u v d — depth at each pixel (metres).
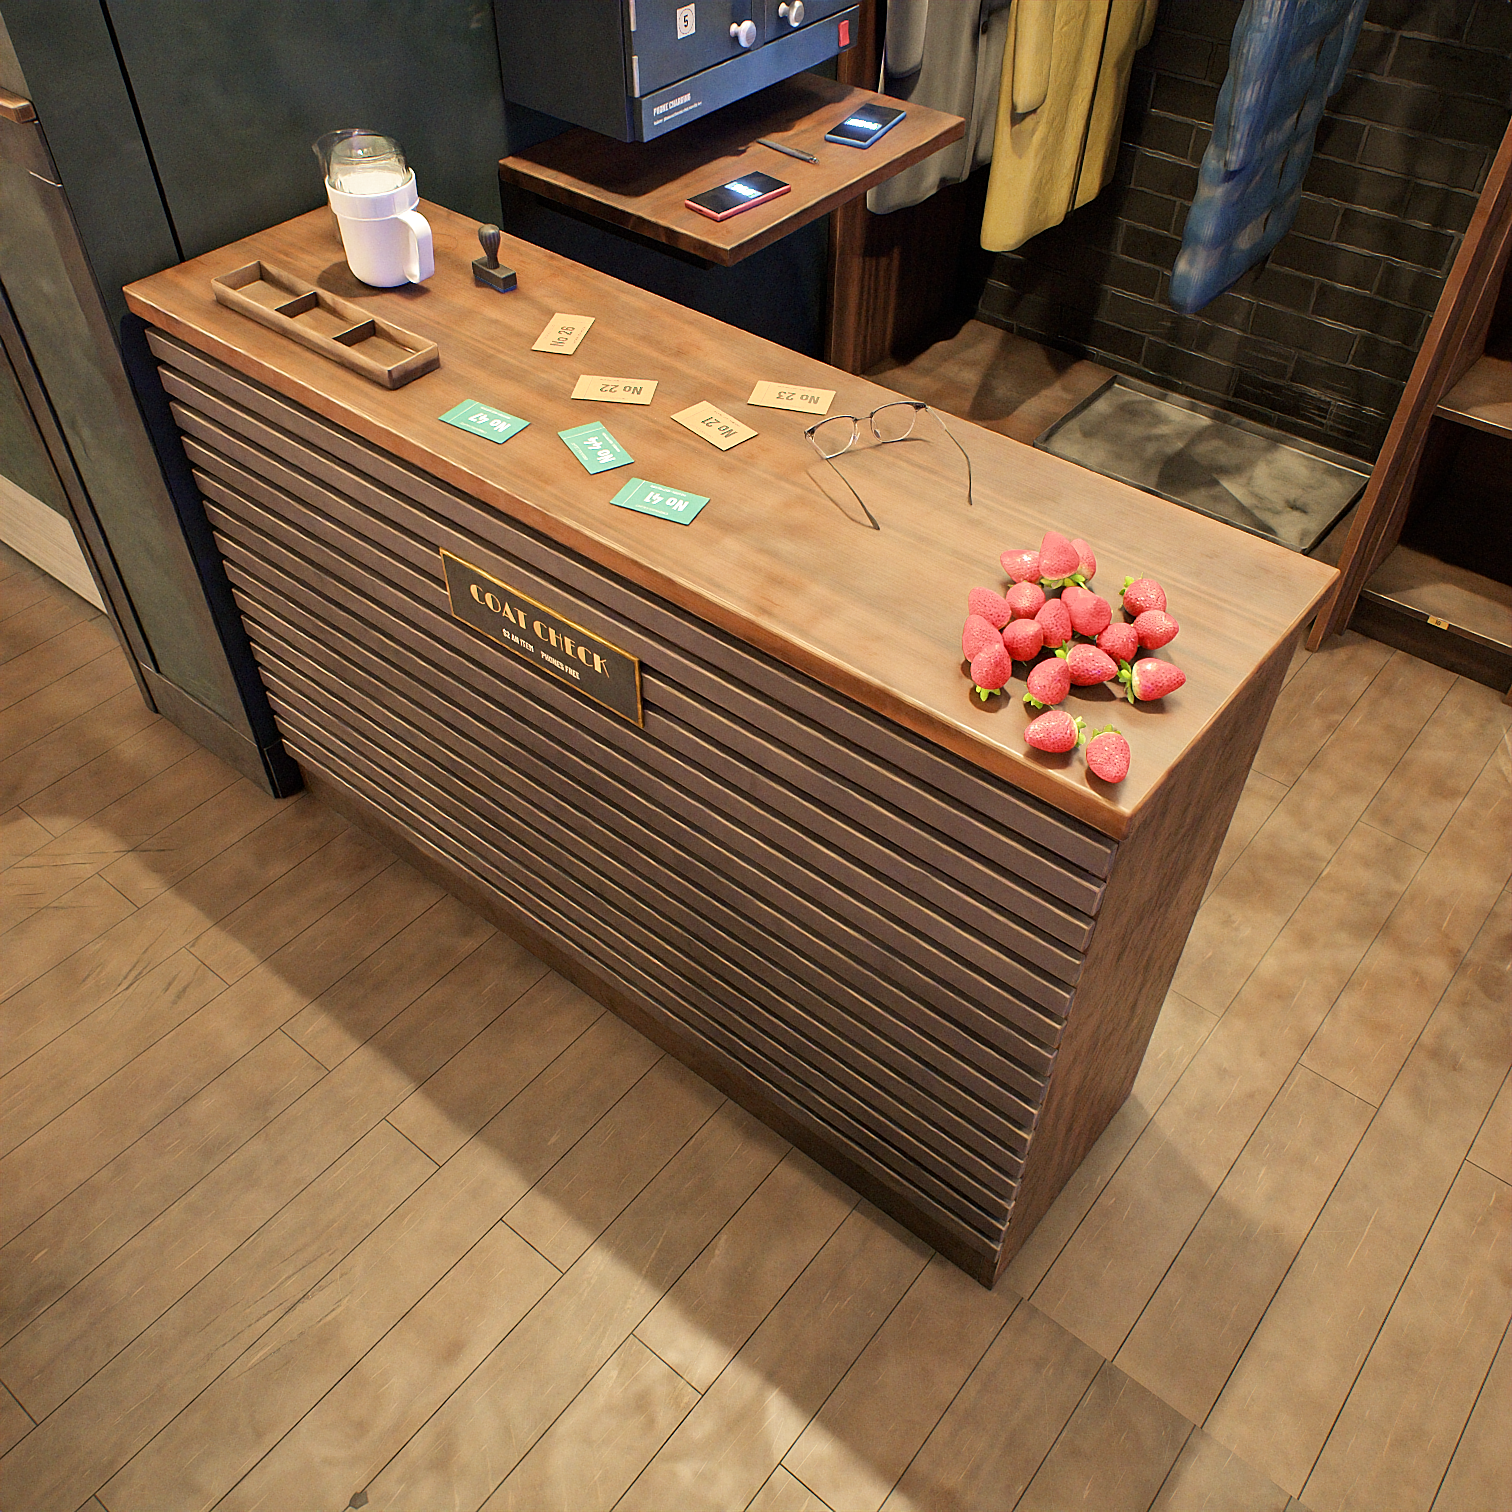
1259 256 2.541
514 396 1.563
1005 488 1.436
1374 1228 1.838
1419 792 2.400
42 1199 1.863
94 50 1.604
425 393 1.566
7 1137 1.927
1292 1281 1.787
